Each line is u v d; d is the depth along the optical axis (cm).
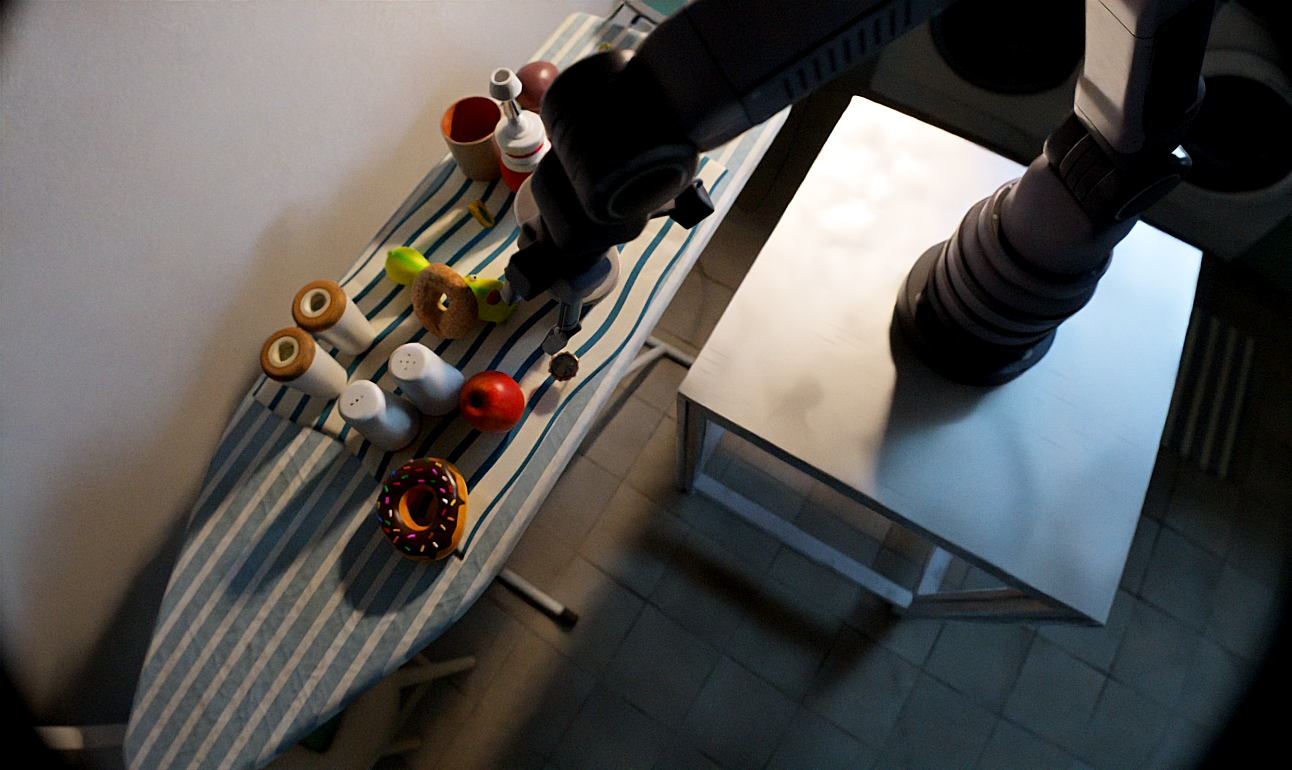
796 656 134.1
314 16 71.4
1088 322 81.7
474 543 63.5
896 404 79.2
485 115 80.4
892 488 75.0
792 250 89.2
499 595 143.5
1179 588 131.6
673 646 136.8
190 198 69.2
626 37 90.9
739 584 141.1
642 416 158.5
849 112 98.6
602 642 138.1
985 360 75.9
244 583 63.1
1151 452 74.0
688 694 132.6
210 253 75.2
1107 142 44.5
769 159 187.9
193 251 72.9
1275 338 153.6
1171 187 49.5
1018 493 73.5
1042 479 73.9
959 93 175.9
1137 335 80.3
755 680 132.8
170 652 60.4
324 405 70.5
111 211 61.3
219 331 82.1
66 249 58.6
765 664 133.9
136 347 71.6
